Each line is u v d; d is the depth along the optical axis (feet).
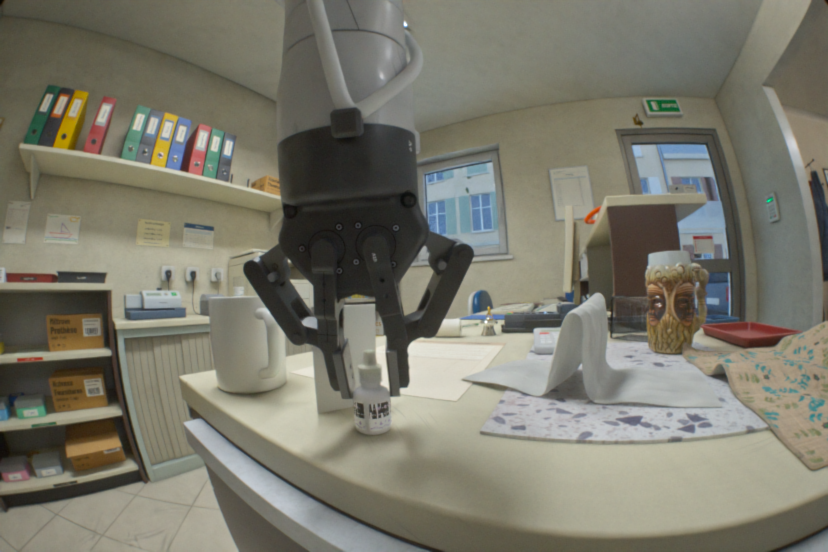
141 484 2.271
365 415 0.557
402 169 0.412
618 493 0.279
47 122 1.234
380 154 0.379
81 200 2.488
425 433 0.569
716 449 0.272
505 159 7.212
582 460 0.390
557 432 0.496
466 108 7.117
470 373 1.024
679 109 4.471
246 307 0.772
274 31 3.726
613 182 5.826
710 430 0.324
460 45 4.645
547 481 0.354
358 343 0.737
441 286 0.512
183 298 4.421
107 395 2.505
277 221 6.131
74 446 1.581
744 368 0.437
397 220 0.476
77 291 2.267
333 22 0.297
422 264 8.382
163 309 3.667
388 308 0.501
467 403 0.734
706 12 1.669
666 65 3.673
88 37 1.444
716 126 4.048
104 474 1.813
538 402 0.671
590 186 6.102
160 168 3.187
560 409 0.606
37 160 1.370
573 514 0.266
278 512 0.399
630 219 1.952
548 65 4.939
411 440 0.538
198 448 0.610
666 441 0.360
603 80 4.997
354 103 0.341
